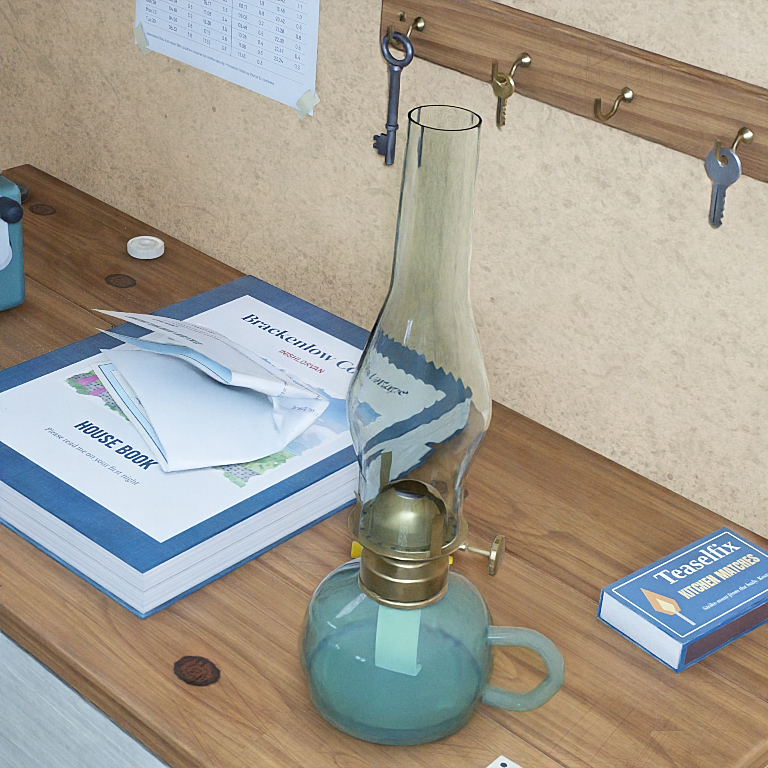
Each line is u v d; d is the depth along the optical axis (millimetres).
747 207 964
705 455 1047
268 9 1201
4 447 993
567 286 1083
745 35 928
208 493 964
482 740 841
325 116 1195
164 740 835
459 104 1099
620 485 1069
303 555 974
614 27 990
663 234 1014
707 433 1040
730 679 901
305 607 929
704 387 1030
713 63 949
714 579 945
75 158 1438
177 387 1036
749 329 991
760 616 938
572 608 946
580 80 998
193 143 1314
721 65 946
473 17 1042
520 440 1111
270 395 1029
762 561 965
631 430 1084
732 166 917
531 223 1088
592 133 1028
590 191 1044
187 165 1329
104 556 918
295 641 902
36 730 981
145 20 1305
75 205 1407
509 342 1137
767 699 888
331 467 999
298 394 994
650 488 1068
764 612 939
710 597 929
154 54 1313
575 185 1051
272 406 1046
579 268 1071
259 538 968
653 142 997
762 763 864
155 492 961
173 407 1010
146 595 907
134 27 1318
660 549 1007
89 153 1421
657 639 905
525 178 1079
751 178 956
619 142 1015
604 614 934
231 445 997
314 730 839
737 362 1005
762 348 989
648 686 889
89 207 1405
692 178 985
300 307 1188
